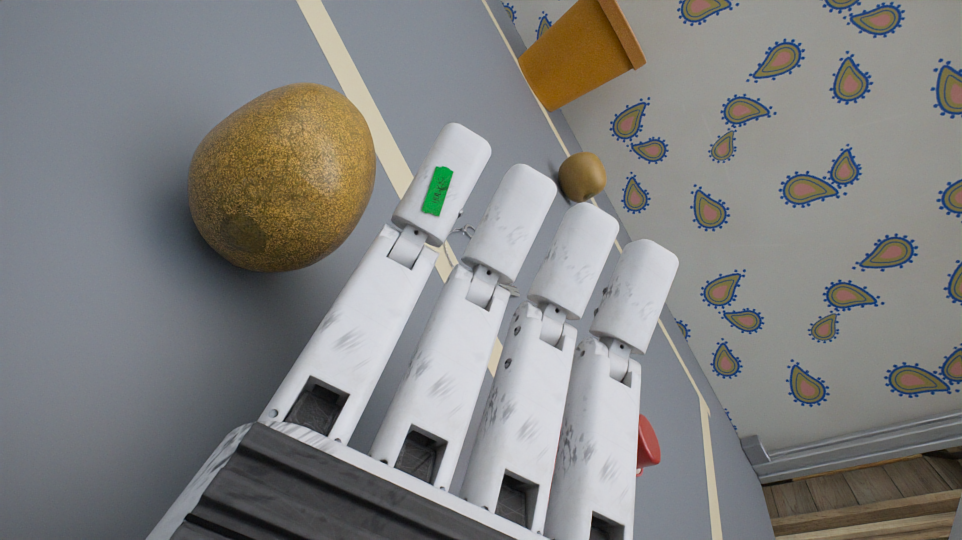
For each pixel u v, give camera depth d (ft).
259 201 0.307
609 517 0.283
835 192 1.891
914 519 2.897
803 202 1.943
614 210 2.256
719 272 2.130
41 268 0.278
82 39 0.367
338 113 0.341
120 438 0.272
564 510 0.287
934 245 1.789
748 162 2.001
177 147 0.394
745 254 2.071
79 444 0.256
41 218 0.290
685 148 2.096
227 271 0.379
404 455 0.258
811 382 2.053
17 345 0.254
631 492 0.300
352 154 0.334
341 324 0.275
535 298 0.372
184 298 0.340
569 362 0.337
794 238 1.981
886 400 1.947
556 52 1.805
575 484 0.292
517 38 2.210
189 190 0.322
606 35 1.708
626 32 1.676
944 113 1.709
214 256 0.376
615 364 0.362
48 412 0.251
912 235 1.812
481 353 0.307
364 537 0.171
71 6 0.372
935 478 4.460
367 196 0.366
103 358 0.283
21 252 0.274
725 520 1.317
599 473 0.297
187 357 0.323
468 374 0.294
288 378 0.249
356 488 0.185
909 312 1.860
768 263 2.039
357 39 0.776
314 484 0.182
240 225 0.314
